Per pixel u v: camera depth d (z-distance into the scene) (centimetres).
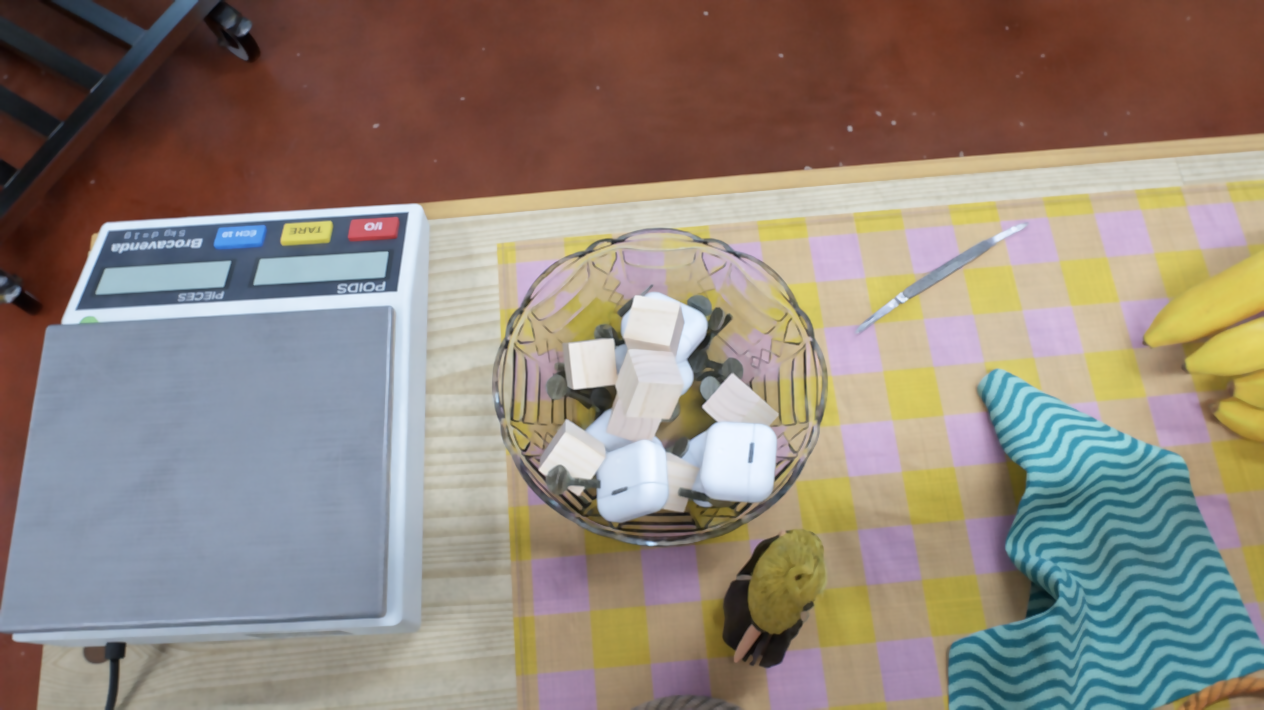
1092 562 62.4
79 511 56.8
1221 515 64.0
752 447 58.8
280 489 57.0
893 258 71.2
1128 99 180.7
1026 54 184.7
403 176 178.3
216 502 56.8
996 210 72.4
